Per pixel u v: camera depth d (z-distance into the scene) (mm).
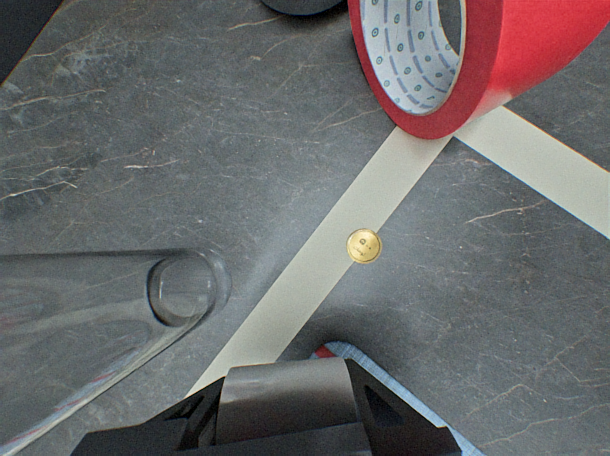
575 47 86
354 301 158
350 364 117
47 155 191
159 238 176
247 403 94
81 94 191
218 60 179
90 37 193
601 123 148
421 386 151
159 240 176
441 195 156
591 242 145
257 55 176
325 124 167
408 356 152
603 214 145
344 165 164
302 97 170
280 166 169
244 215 170
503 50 74
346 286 159
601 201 145
